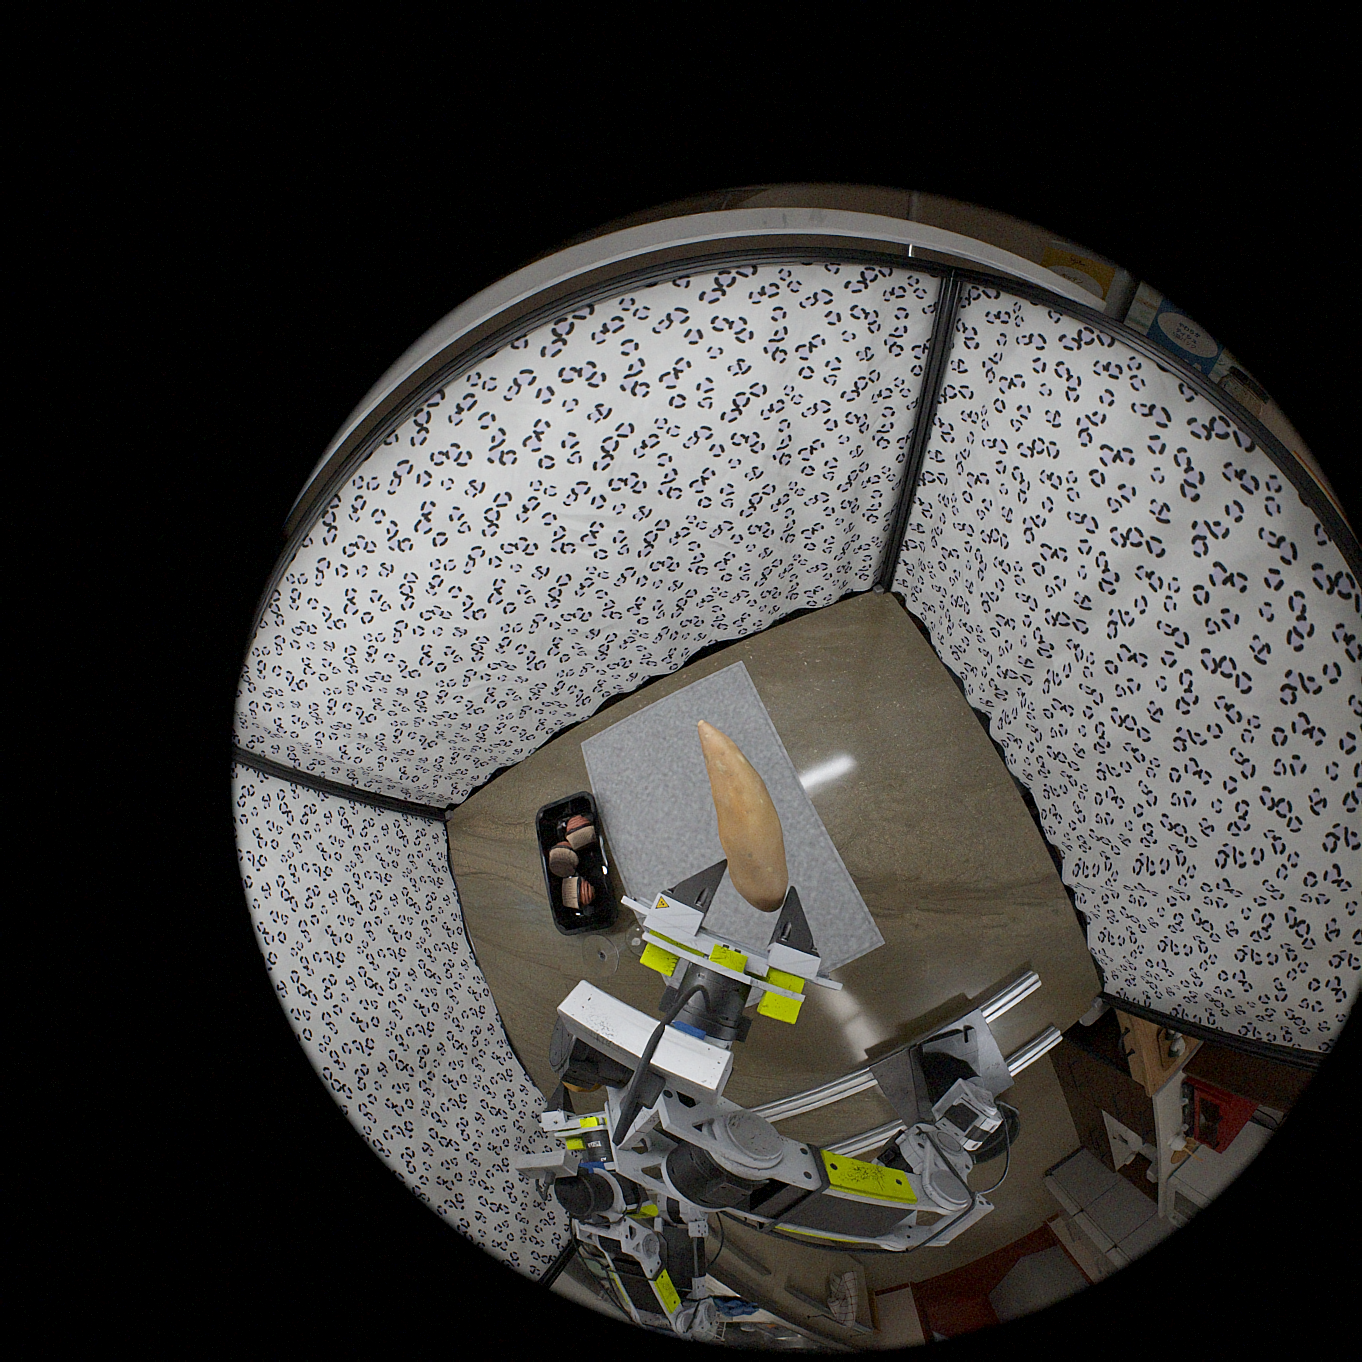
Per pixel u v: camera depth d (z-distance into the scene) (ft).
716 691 2.336
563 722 2.240
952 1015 1.834
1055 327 0.421
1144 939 1.410
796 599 2.420
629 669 2.167
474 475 0.624
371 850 1.226
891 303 0.618
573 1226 0.733
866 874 2.065
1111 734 1.305
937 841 2.111
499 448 0.615
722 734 0.952
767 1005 0.810
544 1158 0.548
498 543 0.942
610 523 1.190
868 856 2.091
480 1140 0.784
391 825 1.468
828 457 1.371
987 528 1.443
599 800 2.147
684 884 0.957
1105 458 0.680
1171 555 0.698
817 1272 1.834
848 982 1.902
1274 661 0.469
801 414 1.115
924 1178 0.526
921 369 0.962
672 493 1.258
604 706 5.476
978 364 0.806
